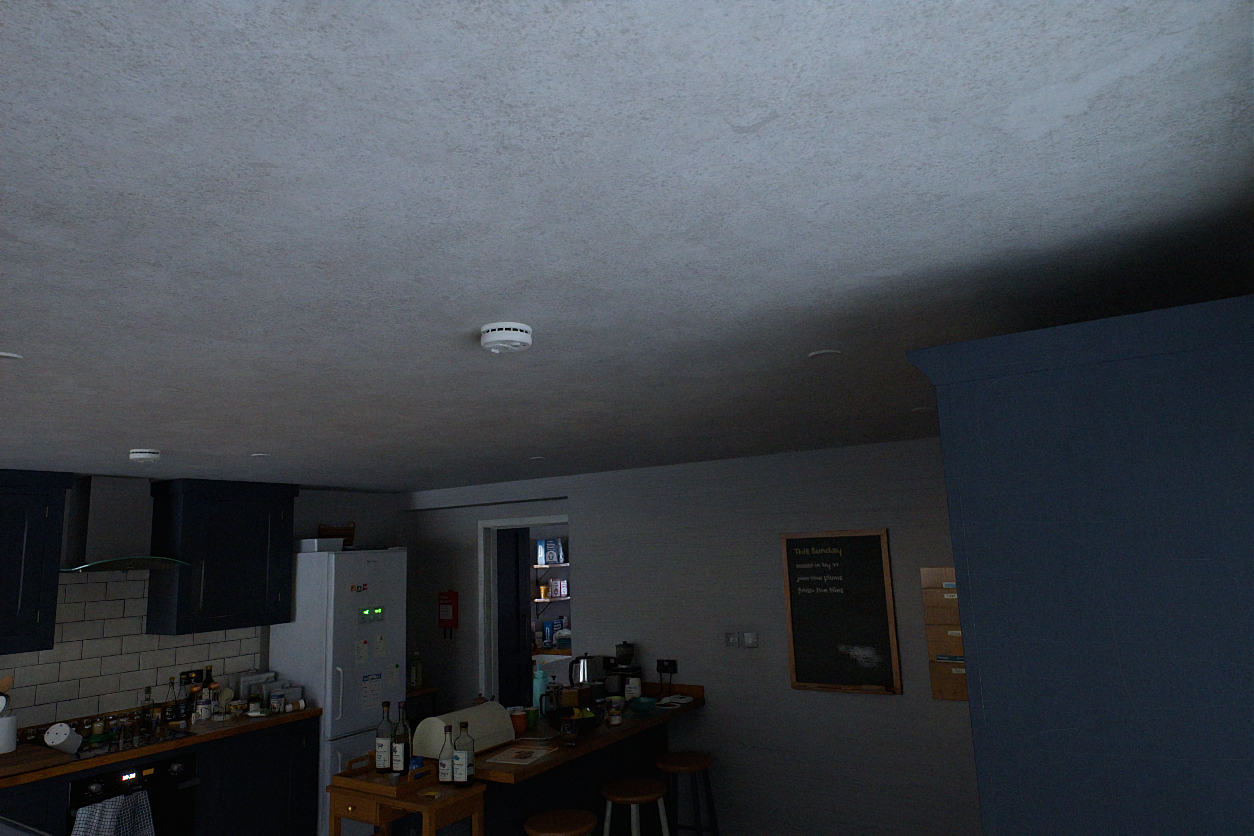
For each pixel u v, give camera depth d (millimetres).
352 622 4972
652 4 742
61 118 888
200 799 4145
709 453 4397
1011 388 1299
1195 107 965
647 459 4569
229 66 808
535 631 7495
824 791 4170
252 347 1861
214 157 987
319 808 4711
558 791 3803
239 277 1403
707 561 4702
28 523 3882
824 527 4340
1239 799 1082
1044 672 1226
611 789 3785
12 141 932
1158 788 1131
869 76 872
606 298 1606
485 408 2762
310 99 872
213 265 1342
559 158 1026
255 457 3786
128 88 838
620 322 1780
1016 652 1250
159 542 4616
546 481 5441
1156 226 1343
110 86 833
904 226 1297
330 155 994
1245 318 1141
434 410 2759
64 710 4190
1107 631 1187
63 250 1254
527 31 773
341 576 4946
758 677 4443
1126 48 841
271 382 2229
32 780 3524
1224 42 837
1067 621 1217
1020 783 1225
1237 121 1003
